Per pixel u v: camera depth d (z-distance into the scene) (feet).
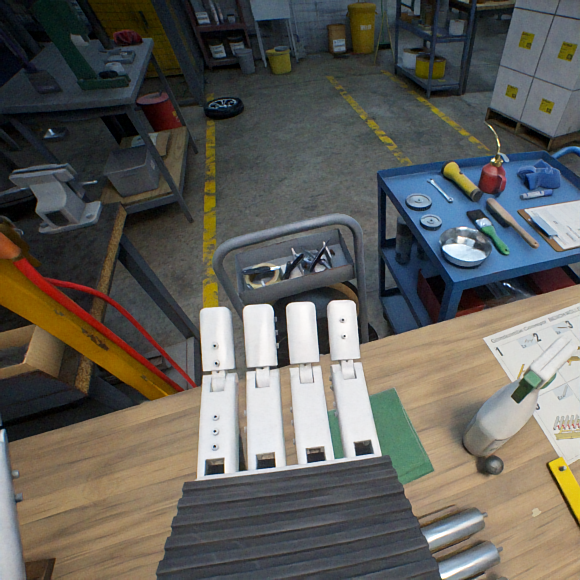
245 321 0.459
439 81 12.209
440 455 1.763
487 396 1.949
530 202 3.402
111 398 2.448
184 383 4.337
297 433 0.424
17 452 1.679
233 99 11.643
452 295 2.704
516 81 9.300
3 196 7.102
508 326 2.230
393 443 1.779
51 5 4.620
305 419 0.435
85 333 1.667
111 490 1.573
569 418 1.862
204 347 0.440
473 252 2.855
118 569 1.380
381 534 0.280
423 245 2.908
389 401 1.889
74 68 5.129
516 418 1.354
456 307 2.882
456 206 3.315
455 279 2.723
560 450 1.759
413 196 3.343
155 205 6.880
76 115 5.181
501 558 1.477
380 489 0.329
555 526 1.547
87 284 2.425
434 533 1.419
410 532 0.287
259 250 2.913
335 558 0.255
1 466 0.261
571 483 1.623
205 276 6.491
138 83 5.660
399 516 0.304
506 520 1.573
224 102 11.563
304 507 0.302
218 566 0.243
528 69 8.824
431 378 2.016
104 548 1.426
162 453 1.689
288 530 0.277
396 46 13.168
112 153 6.903
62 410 2.250
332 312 0.492
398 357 2.098
